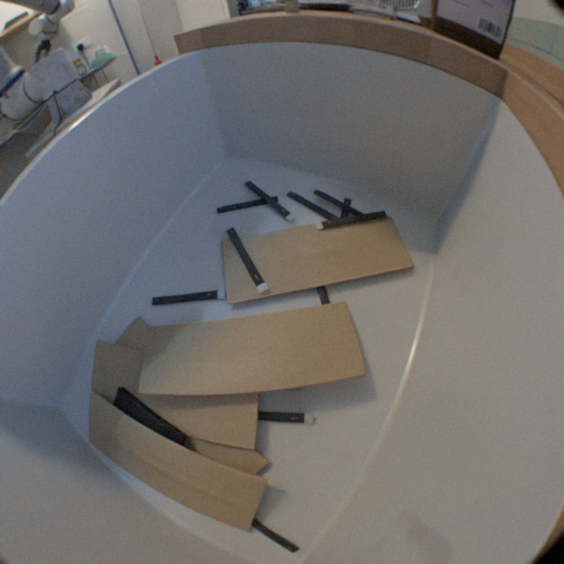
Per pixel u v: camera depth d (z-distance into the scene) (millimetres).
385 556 61
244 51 227
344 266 282
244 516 159
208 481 176
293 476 189
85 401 242
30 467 97
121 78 1263
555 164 59
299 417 215
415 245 296
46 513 63
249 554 138
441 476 82
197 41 227
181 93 270
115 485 169
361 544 91
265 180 384
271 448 207
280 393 235
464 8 86
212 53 241
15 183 137
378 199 340
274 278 287
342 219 304
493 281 125
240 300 280
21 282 167
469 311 150
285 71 237
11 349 160
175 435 201
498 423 66
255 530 157
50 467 120
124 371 249
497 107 127
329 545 121
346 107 248
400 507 93
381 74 187
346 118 262
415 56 147
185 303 297
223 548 142
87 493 126
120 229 284
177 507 174
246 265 291
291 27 178
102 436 209
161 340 260
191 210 372
